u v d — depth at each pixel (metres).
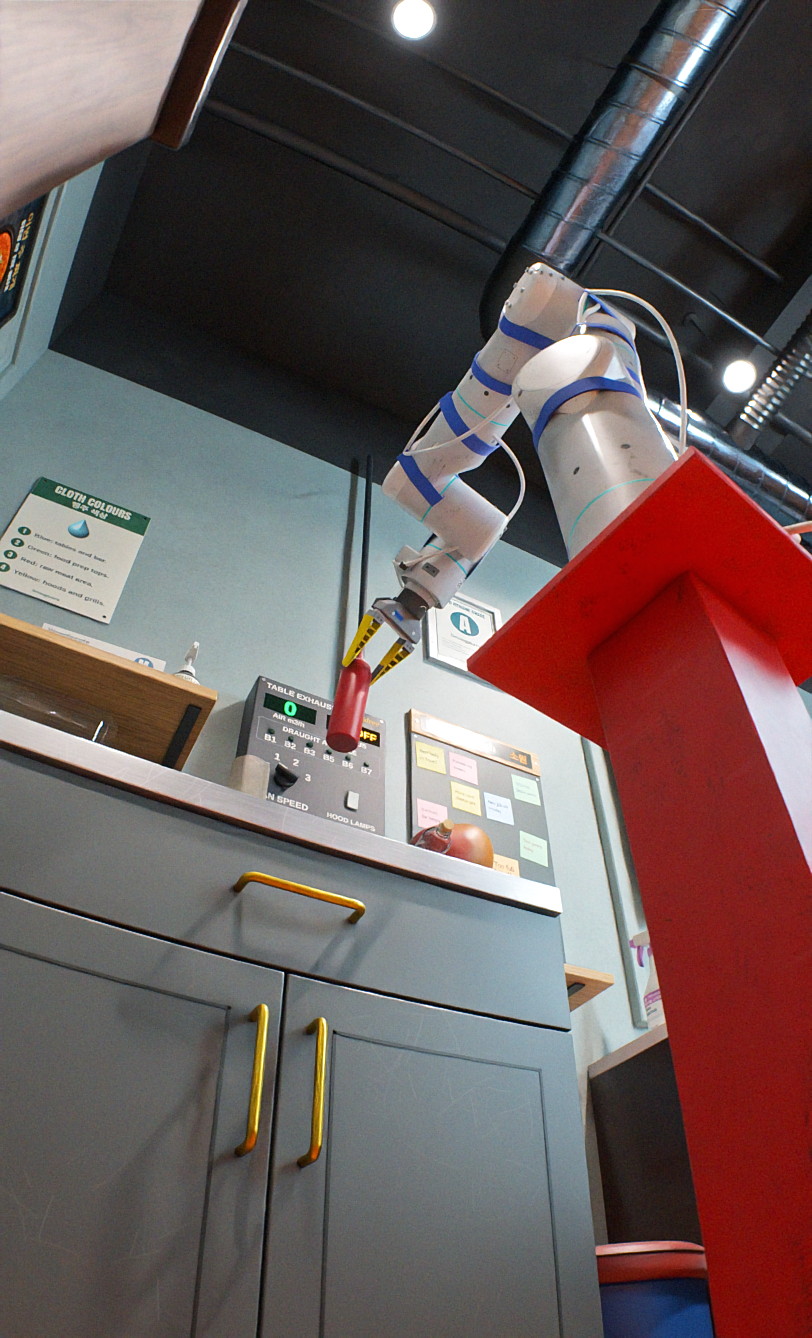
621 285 2.765
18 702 1.448
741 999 0.359
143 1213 0.626
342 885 0.969
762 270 2.586
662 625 0.530
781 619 0.560
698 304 2.795
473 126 2.398
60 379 2.273
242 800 0.972
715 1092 0.345
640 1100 1.378
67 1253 0.575
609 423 0.708
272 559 2.164
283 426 2.681
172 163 2.477
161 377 2.540
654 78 1.755
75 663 1.380
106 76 0.285
